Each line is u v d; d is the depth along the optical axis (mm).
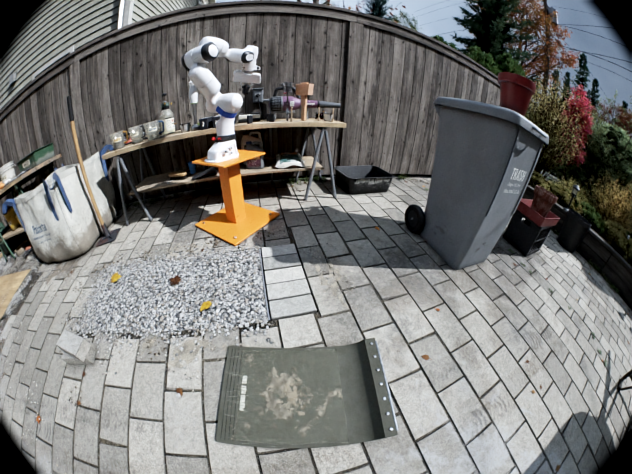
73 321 597
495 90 1958
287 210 1623
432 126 2143
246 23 1116
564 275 1045
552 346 601
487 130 705
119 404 410
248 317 837
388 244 1312
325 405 562
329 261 1158
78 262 949
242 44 1232
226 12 988
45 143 845
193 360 645
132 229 1334
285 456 418
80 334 561
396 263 1166
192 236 1288
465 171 912
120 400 424
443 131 985
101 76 872
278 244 1266
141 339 658
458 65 1690
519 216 1278
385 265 1153
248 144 1492
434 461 368
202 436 426
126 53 871
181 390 537
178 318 776
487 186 796
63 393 305
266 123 1315
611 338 426
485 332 762
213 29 1065
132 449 296
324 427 500
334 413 539
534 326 733
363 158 2192
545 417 337
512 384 524
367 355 681
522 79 492
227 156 1129
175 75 1201
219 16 1002
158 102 1281
